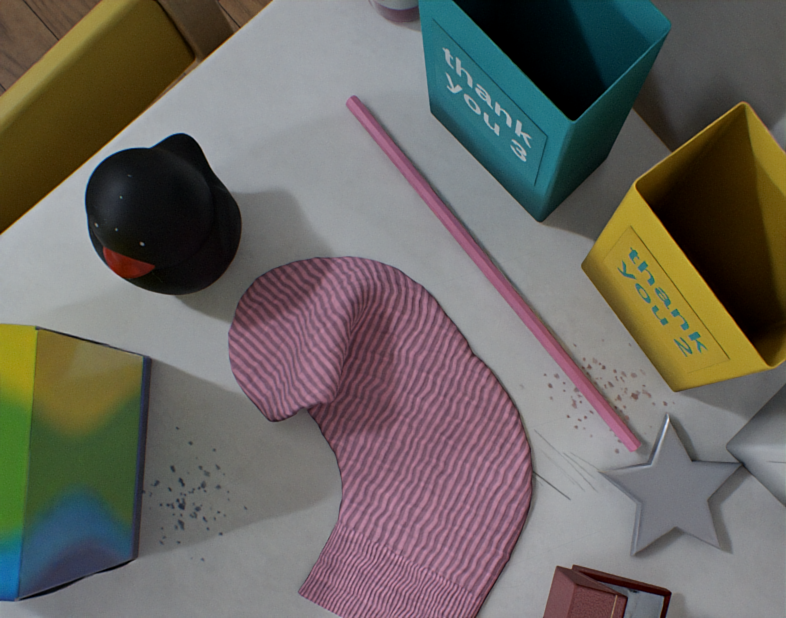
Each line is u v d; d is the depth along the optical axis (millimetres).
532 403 477
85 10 992
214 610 473
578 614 396
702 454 477
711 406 478
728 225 414
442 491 470
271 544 474
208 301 479
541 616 473
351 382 472
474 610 469
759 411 473
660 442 466
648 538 463
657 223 331
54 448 370
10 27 991
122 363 436
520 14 431
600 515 475
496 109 386
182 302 479
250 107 483
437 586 469
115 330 478
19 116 474
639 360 478
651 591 459
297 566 474
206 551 474
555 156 373
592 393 468
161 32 510
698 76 473
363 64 484
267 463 476
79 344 388
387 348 473
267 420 477
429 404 472
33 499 355
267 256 480
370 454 471
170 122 482
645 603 467
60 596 473
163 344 478
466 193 481
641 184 346
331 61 484
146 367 469
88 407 400
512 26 449
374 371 473
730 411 478
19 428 349
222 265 444
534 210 466
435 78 425
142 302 479
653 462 465
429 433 471
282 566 474
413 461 471
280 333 472
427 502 470
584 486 476
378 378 472
